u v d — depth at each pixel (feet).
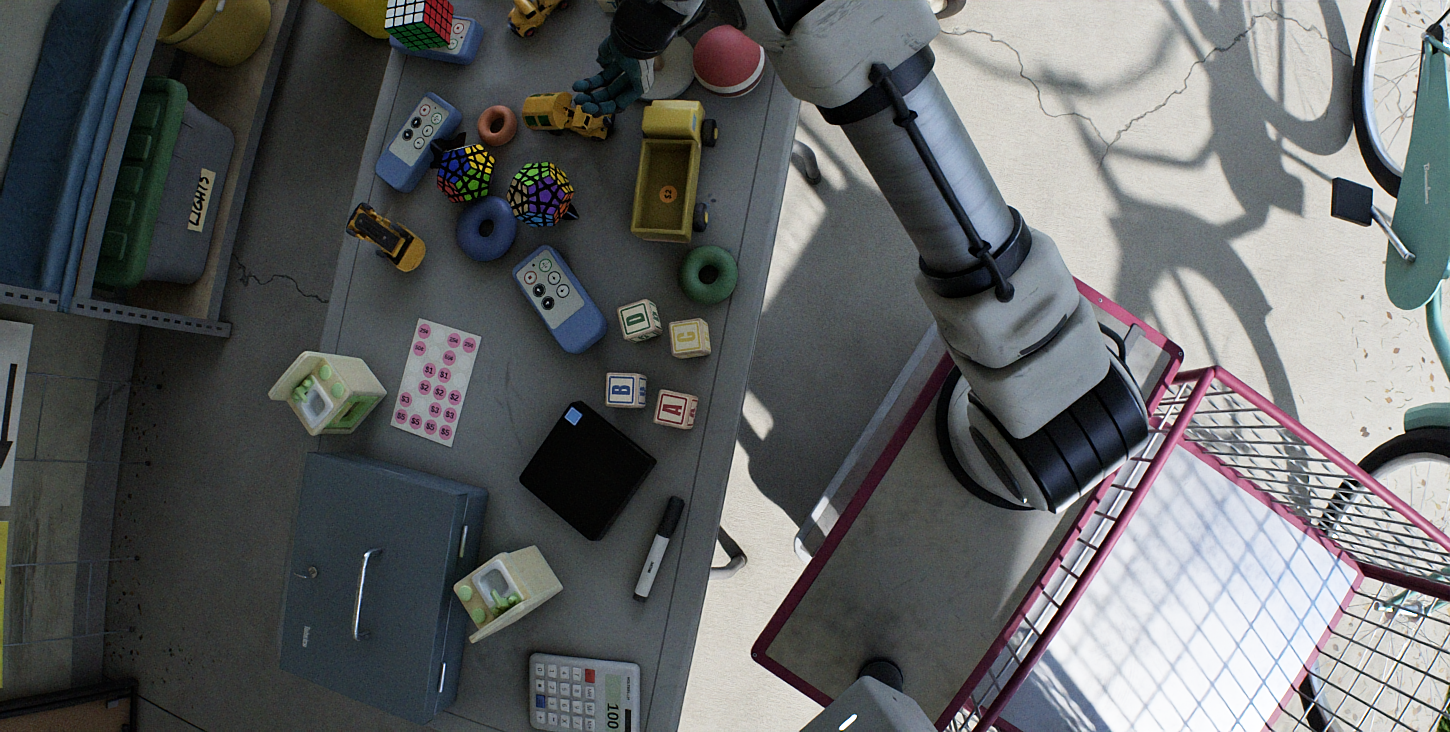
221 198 6.311
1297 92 5.070
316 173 6.503
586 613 3.307
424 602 3.123
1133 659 3.543
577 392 3.374
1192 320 5.150
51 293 4.675
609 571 3.300
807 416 5.609
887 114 1.486
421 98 3.504
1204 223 5.169
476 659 3.385
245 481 6.447
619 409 3.336
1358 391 4.872
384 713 6.067
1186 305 5.164
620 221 3.389
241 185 6.349
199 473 6.555
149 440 6.700
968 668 2.634
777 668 2.758
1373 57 4.738
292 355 6.424
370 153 3.649
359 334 3.591
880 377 5.534
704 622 5.644
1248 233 5.101
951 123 1.531
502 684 3.356
